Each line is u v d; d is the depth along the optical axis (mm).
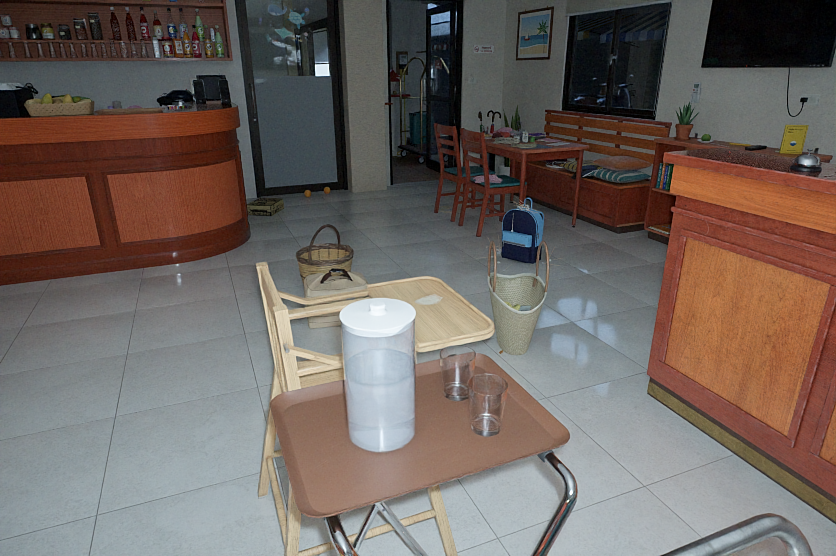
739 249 1916
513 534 1735
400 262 4180
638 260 4180
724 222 1954
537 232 4041
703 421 2197
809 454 1785
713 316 2066
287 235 4884
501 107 7143
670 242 2212
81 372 2690
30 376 2659
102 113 3706
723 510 1822
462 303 1633
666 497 1879
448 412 1037
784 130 3577
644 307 3364
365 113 6285
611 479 1964
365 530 1345
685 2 4372
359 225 5178
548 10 5965
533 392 2493
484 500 1873
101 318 3276
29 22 5034
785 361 1826
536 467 2026
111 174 3834
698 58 4334
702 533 1733
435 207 5579
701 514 1807
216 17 5583
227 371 2688
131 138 3777
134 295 3607
